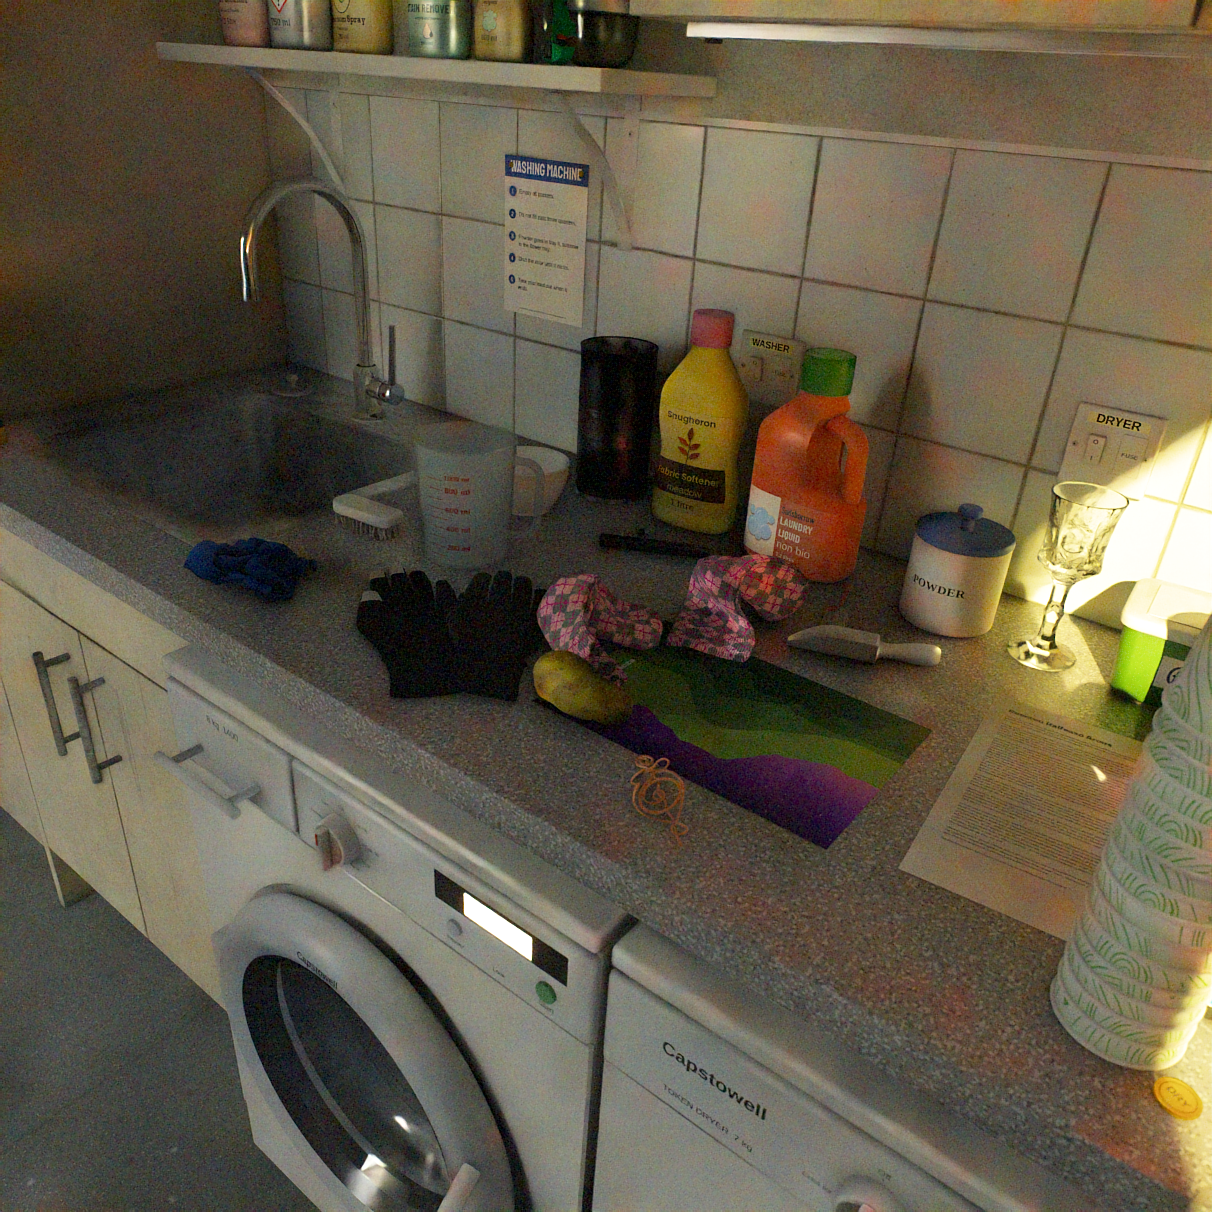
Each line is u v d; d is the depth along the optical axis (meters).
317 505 1.260
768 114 1.131
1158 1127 0.558
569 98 1.286
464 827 0.835
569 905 0.763
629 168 1.262
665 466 1.246
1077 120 0.948
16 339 1.467
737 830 0.760
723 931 0.674
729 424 1.181
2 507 1.223
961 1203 0.600
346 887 0.967
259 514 1.648
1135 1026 0.580
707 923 0.681
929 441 1.146
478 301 1.504
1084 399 1.026
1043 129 0.968
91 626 1.284
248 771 1.004
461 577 1.111
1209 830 0.509
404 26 1.413
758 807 0.784
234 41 1.436
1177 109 0.897
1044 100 0.959
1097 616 1.095
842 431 1.086
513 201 1.393
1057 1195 0.582
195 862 1.347
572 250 1.359
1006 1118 0.578
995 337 1.060
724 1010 0.685
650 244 1.283
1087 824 0.789
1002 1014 0.621
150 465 1.563
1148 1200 0.537
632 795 0.790
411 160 1.489
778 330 1.213
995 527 1.053
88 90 1.431
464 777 0.803
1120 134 0.930
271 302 1.779
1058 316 1.014
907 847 0.754
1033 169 0.982
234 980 1.124
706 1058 0.702
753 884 0.710
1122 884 0.559
